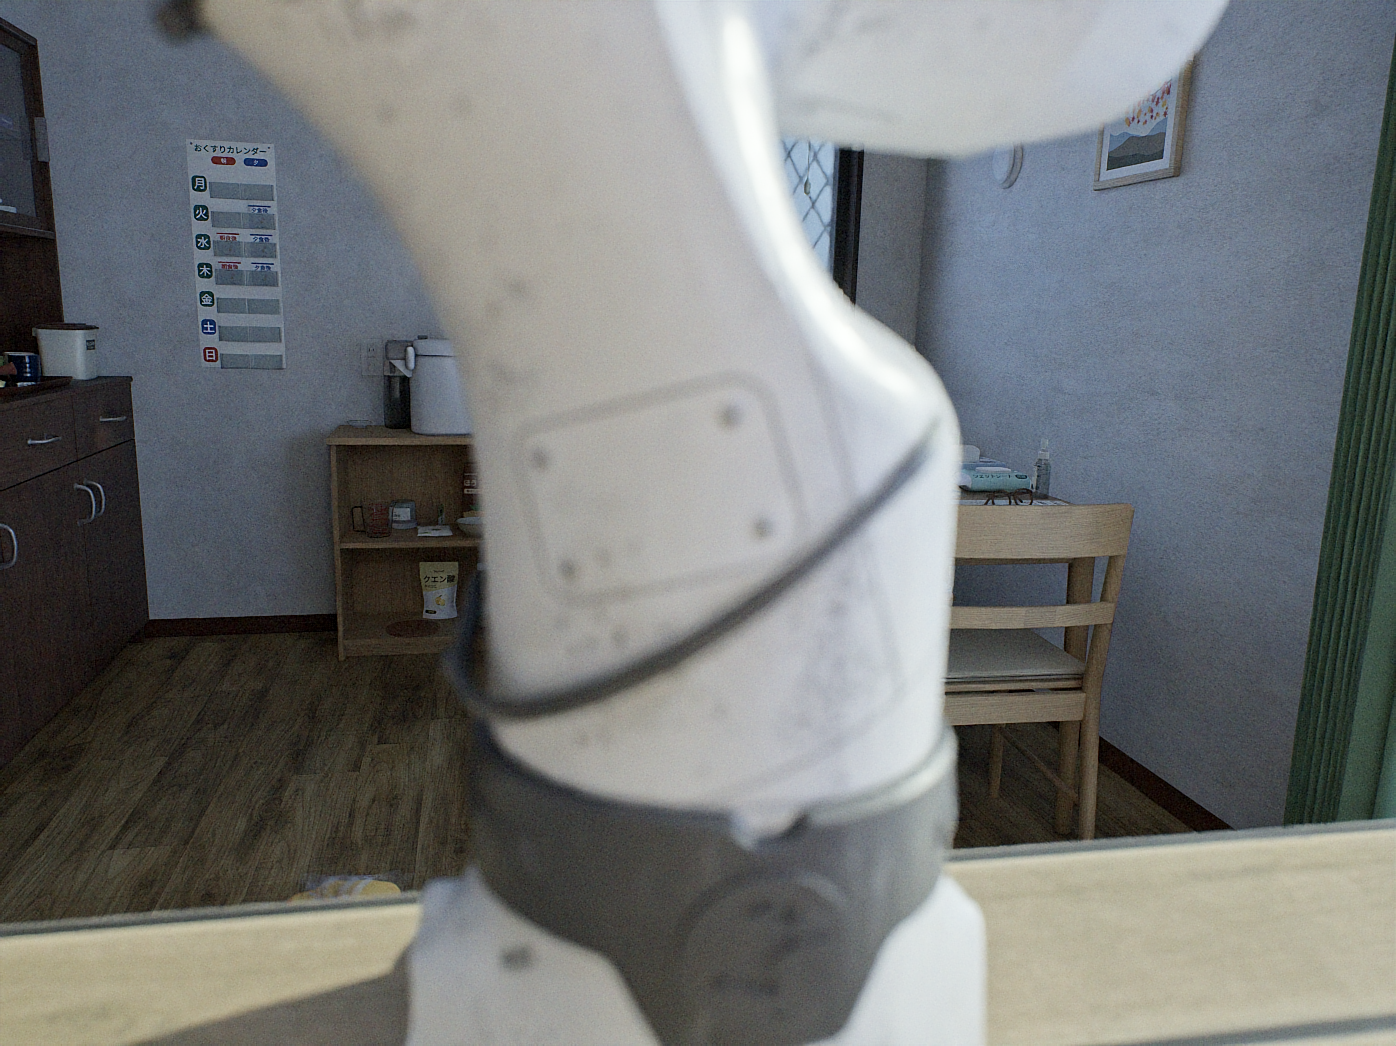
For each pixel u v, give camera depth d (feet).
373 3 0.557
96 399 9.770
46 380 9.528
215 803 7.724
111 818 7.469
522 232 0.617
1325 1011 1.246
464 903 0.858
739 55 0.602
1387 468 5.328
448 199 0.627
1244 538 7.206
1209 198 7.504
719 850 0.690
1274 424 6.924
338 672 10.490
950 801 0.817
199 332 10.921
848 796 0.724
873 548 0.694
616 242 0.606
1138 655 8.374
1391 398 5.313
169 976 1.250
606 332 0.631
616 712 0.699
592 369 0.644
